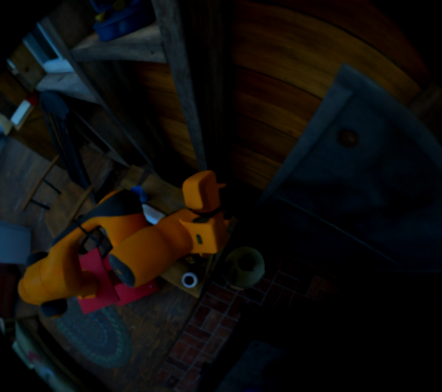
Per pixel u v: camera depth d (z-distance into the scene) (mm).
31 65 445
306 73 262
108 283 816
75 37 224
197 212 398
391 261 366
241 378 545
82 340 1075
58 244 277
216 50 250
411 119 86
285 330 905
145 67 436
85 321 1140
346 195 265
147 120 702
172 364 1046
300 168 279
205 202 392
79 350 1035
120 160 1504
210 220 314
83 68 310
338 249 562
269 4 164
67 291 278
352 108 130
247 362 571
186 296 1223
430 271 241
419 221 174
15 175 1654
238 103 443
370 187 208
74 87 473
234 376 550
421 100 123
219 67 297
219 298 1207
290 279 1219
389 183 174
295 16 166
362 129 143
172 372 1019
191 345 1101
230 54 302
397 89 160
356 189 234
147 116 687
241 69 331
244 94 402
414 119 83
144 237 274
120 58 241
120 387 932
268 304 1176
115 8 147
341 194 272
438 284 253
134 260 243
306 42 202
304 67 252
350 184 234
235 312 1172
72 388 595
